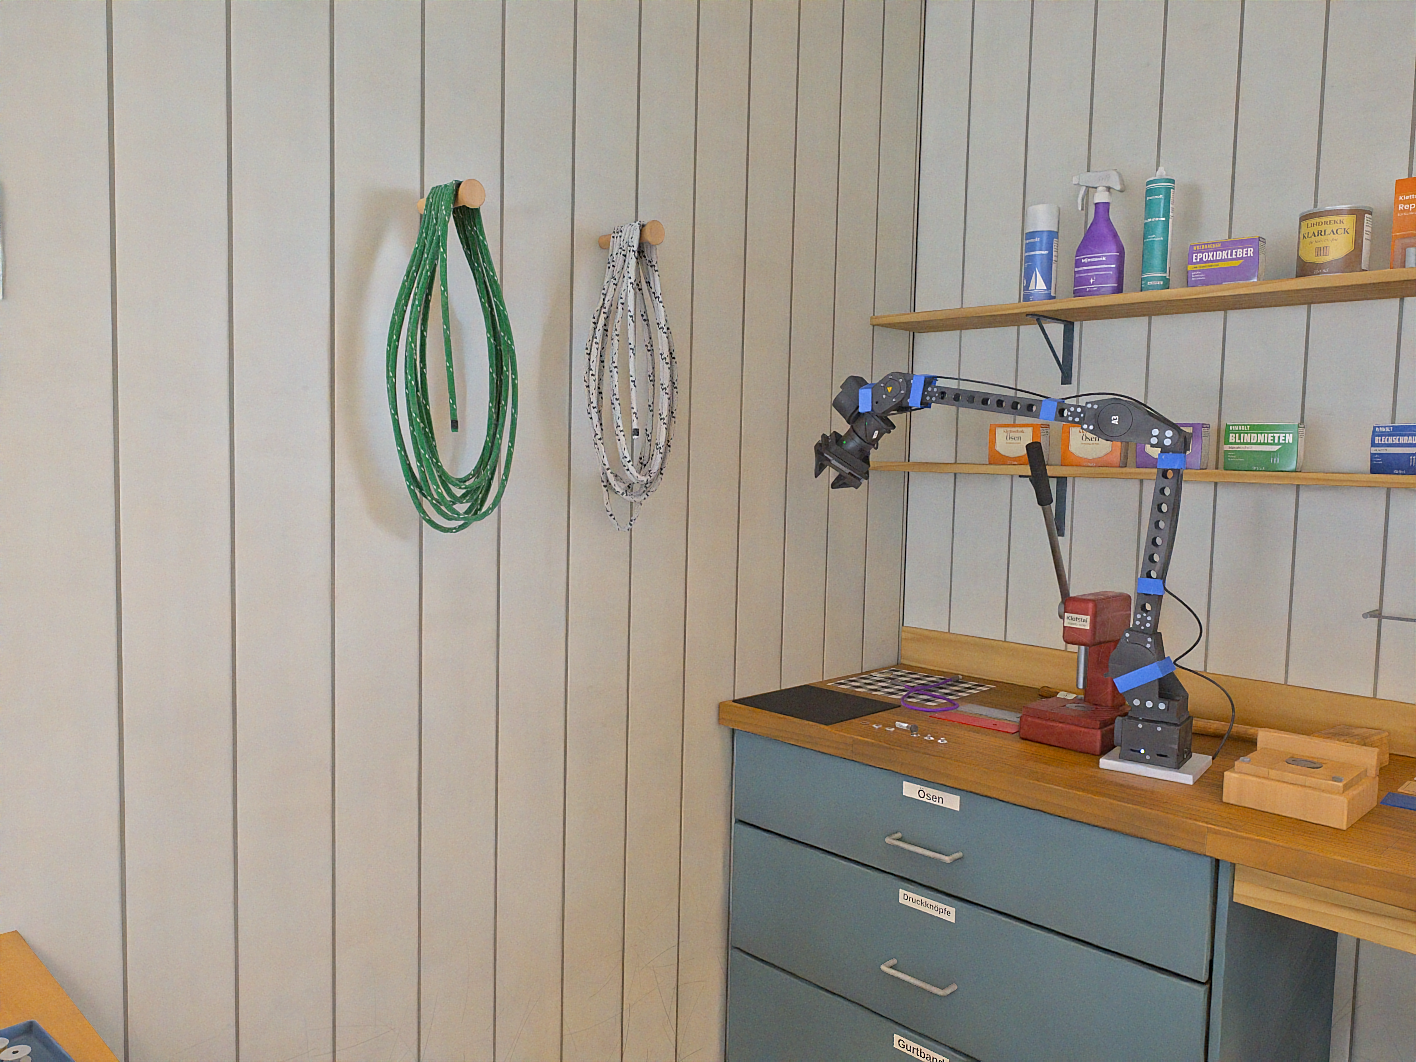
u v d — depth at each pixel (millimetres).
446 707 1712
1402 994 1879
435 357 1657
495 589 1763
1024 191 2331
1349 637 1918
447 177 1651
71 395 1311
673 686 2063
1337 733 1760
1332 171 1911
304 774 1553
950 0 2442
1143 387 2162
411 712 1669
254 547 1480
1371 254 1873
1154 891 1555
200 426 1420
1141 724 1707
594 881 1955
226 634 1461
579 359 1853
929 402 1937
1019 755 1799
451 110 1648
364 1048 1650
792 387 2250
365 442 1585
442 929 1734
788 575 2281
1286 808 1511
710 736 2145
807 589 2328
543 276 1788
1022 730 1894
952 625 2494
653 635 2018
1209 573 2085
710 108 2031
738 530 2164
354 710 1601
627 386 1932
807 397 2286
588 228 1848
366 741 1618
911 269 2521
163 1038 1438
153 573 1391
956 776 1756
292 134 1479
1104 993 1614
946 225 2469
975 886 1764
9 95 1246
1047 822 1670
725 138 2064
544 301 1793
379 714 1630
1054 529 1859
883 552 2516
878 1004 1912
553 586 1846
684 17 1970
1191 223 2085
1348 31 1886
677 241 1994
